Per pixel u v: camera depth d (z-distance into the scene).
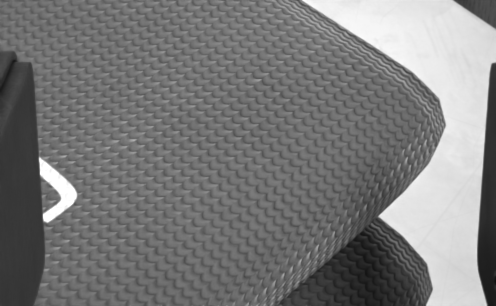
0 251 0.163
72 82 0.254
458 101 0.305
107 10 0.263
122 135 0.243
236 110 0.244
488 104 0.186
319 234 0.232
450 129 0.299
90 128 0.245
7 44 0.262
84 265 0.223
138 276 0.221
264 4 0.260
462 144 0.297
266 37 0.255
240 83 0.248
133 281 0.220
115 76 0.253
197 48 0.254
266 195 0.231
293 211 0.231
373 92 0.246
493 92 0.182
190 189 0.232
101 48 0.258
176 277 0.221
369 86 0.247
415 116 0.245
